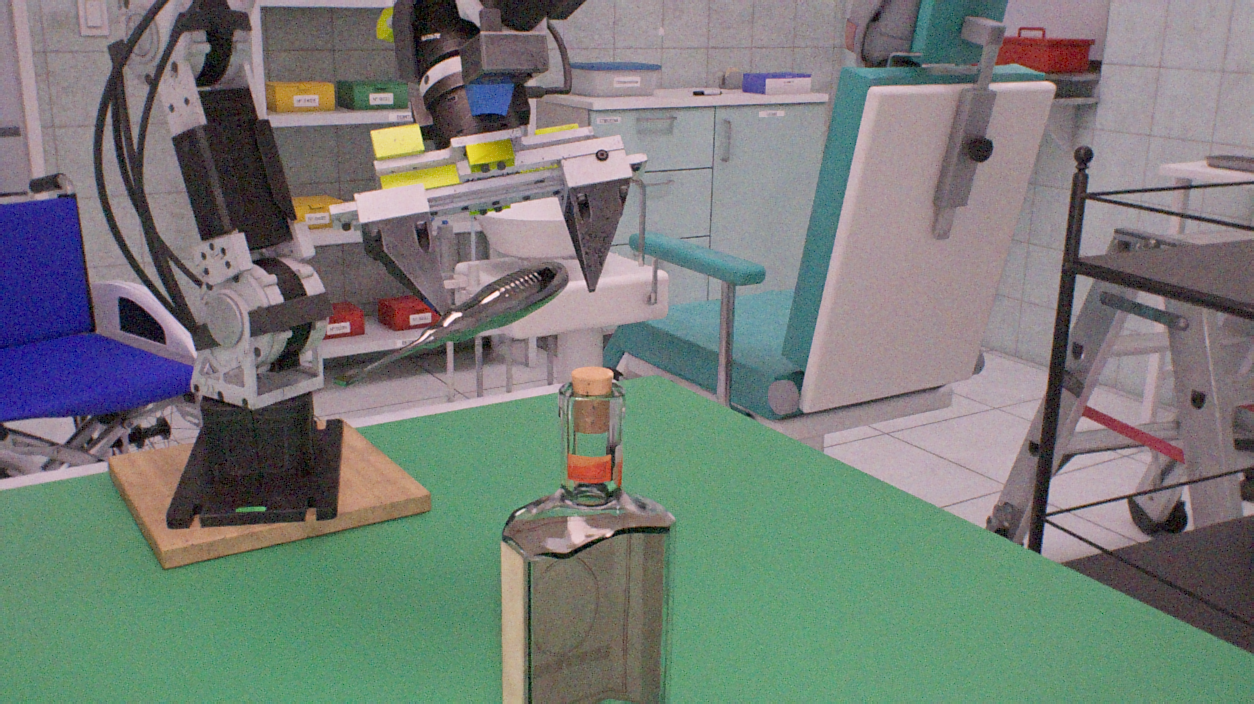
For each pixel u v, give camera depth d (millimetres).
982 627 834
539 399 1288
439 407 1266
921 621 840
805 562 925
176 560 896
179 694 736
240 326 939
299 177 3701
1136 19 3612
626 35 4183
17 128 4306
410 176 753
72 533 951
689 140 3946
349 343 3609
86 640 795
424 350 4072
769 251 4242
